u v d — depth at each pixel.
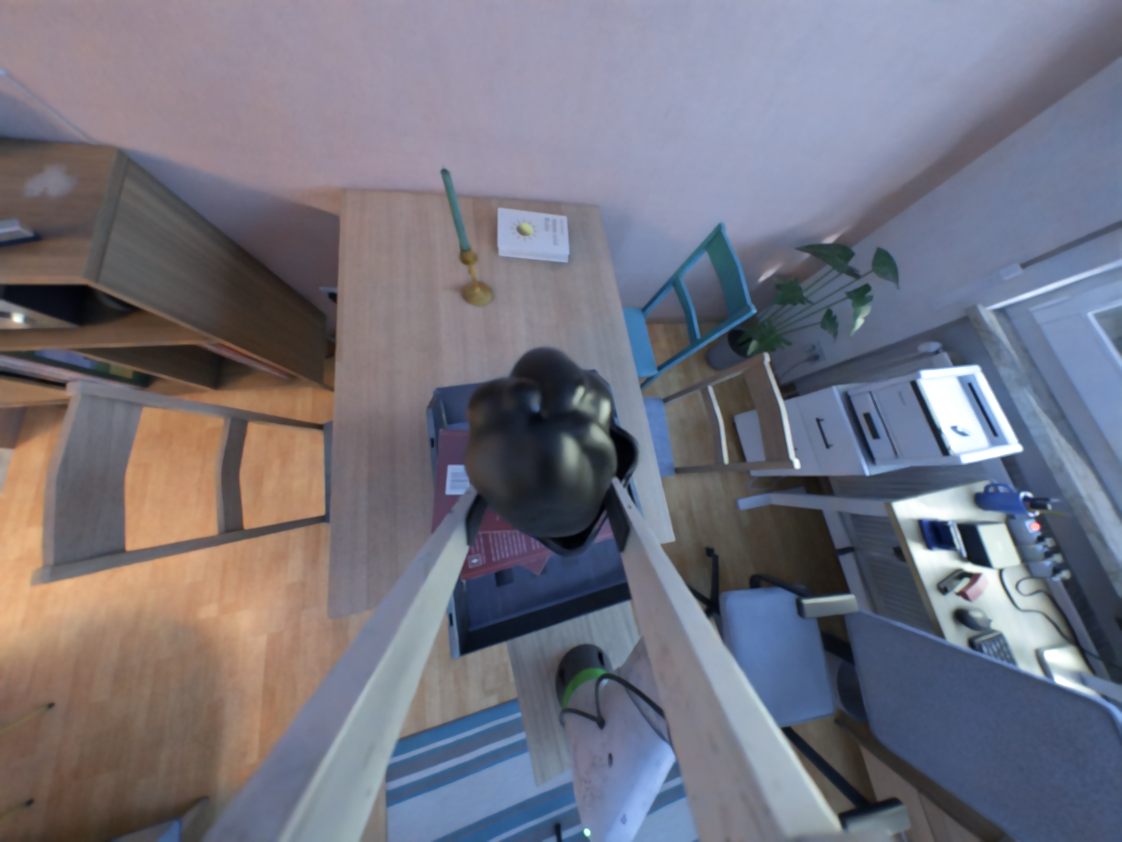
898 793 1.073
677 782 1.147
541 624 0.279
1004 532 0.823
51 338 0.681
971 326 1.048
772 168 0.857
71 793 0.855
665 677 0.053
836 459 1.082
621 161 0.772
